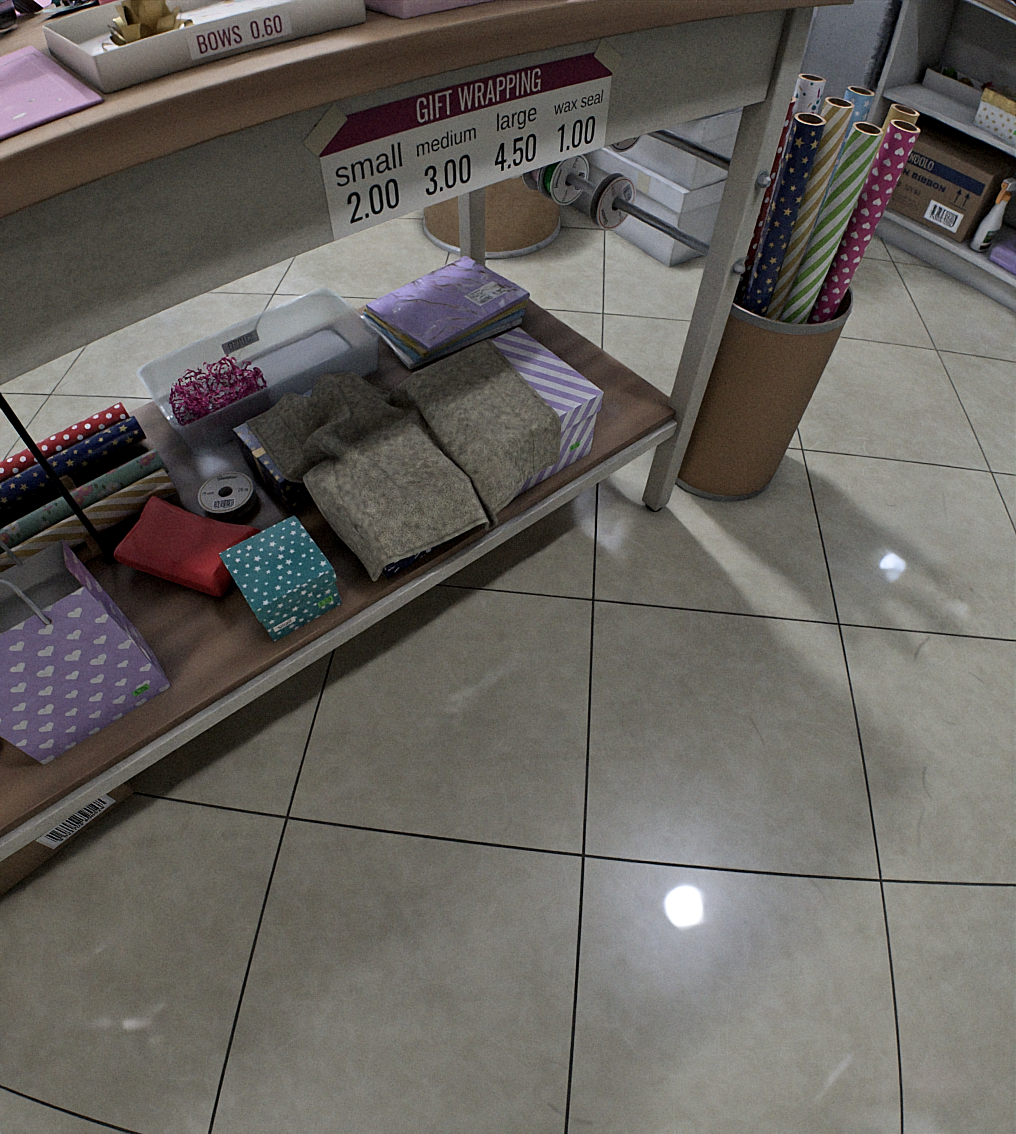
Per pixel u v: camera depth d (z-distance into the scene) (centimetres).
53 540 91.1
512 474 91.8
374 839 97.8
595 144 61.2
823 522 132.2
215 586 88.4
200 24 35.6
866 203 88.6
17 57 42.5
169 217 42.4
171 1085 78.7
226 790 101.8
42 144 31.7
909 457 143.0
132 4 35.2
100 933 89.3
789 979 86.2
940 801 99.8
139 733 79.9
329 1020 84.0
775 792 101.4
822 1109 76.7
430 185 53.5
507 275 182.9
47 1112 75.3
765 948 88.7
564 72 53.5
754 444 122.0
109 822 98.6
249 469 105.1
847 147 80.5
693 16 52.3
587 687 111.8
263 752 105.4
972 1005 82.6
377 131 47.4
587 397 95.9
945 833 96.9
